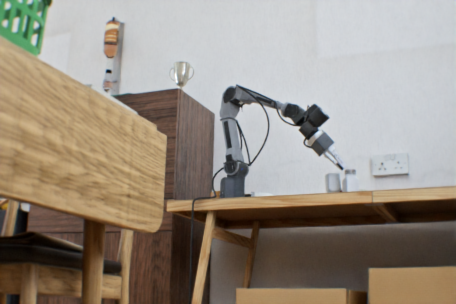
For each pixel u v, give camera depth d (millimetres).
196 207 2249
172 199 2493
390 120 2633
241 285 2713
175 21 3186
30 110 960
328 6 2873
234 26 3042
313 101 2790
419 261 2450
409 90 2632
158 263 2449
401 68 2668
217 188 2869
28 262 1203
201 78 3043
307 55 2855
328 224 2580
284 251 2676
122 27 3304
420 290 1949
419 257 2453
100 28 3370
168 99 2613
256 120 2875
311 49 2854
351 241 2575
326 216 2564
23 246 1180
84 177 1083
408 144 2579
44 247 1330
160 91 2638
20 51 985
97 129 1132
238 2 3067
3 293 1639
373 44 2744
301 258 2640
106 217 1138
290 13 2941
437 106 2569
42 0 1093
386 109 2651
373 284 2008
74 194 1052
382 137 2630
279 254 2681
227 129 2343
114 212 1164
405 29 2702
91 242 1279
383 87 2680
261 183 2792
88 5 3447
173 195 2497
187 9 3175
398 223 2465
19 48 983
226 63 3009
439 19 2653
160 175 1343
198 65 3067
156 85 3135
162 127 2591
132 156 1240
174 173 2519
